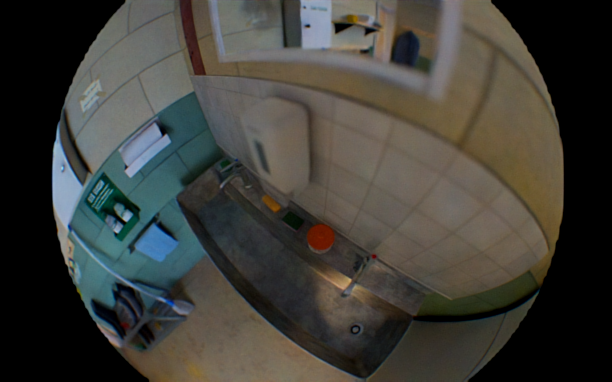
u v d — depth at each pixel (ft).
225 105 1.683
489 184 0.456
